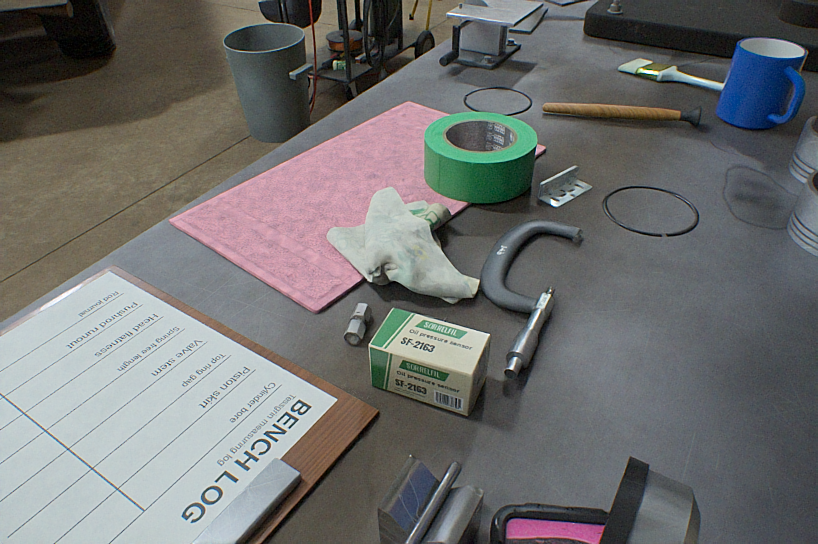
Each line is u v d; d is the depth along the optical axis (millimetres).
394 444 436
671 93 907
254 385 474
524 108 872
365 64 3096
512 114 855
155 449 430
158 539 379
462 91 922
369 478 415
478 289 566
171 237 636
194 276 586
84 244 2168
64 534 382
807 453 426
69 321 532
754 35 982
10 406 461
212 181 2498
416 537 349
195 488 406
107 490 405
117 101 3132
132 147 2737
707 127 819
